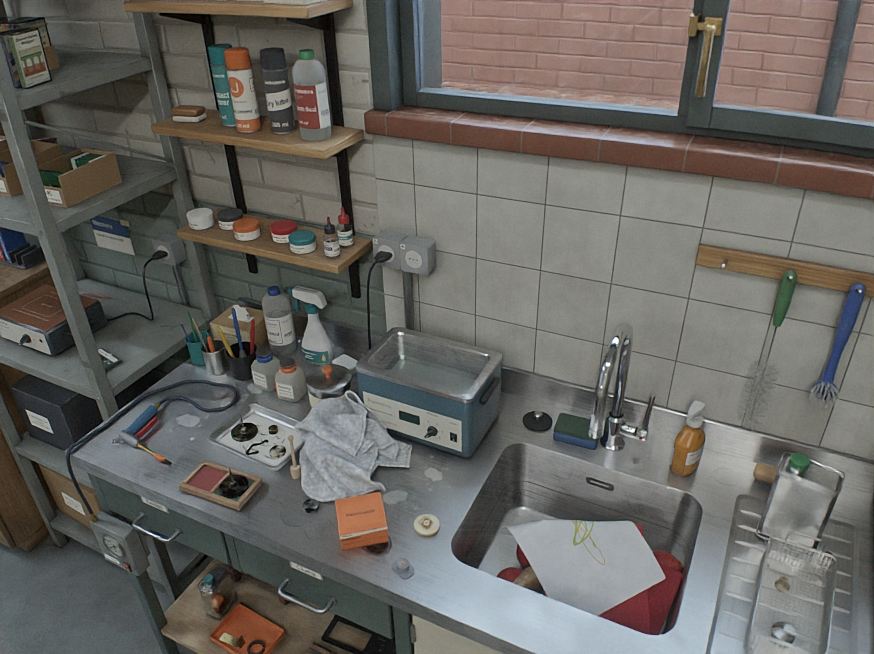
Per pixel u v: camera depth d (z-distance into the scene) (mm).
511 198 1420
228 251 1911
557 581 1310
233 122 1529
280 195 1723
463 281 1580
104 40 1733
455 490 1414
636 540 1327
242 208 1782
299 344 1891
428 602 1197
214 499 1398
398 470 1467
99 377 1688
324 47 1463
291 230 1618
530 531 1366
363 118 1501
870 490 1364
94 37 1745
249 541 1363
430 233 1556
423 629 1277
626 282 1395
